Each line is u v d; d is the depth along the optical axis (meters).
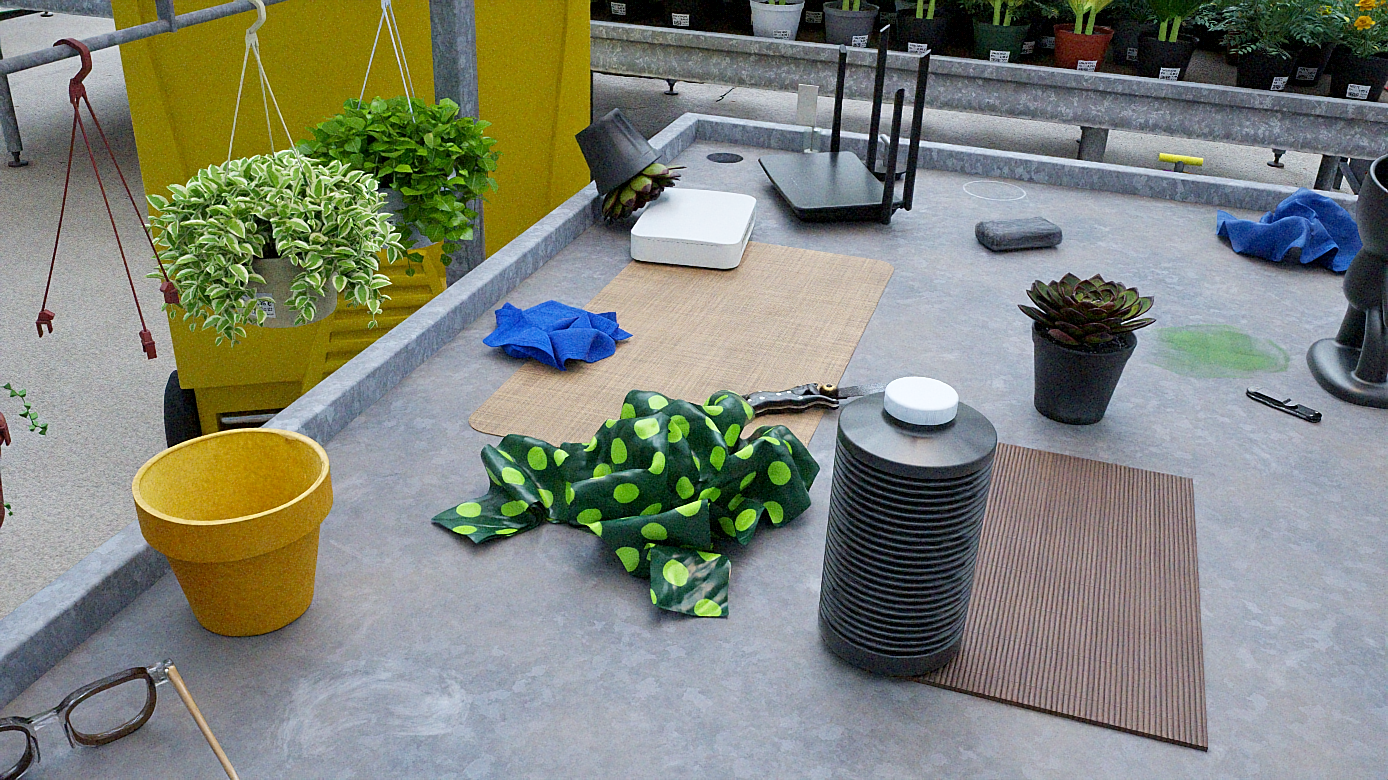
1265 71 2.721
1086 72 2.752
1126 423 1.111
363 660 0.782
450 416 1.076
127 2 1.854
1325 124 2.646
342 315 2.173
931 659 0.773
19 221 3.487
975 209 1.644
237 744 0.711
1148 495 0.992
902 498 0.714
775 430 0.971
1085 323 1.069
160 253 1.300
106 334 2.838
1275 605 0.870
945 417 0.721
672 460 0.914
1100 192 1.735
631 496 0.880
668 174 1.482
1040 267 1.458
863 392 1.117
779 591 0.865
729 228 1.429
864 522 0.739
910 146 1.545
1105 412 1.128
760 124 1.869
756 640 0.815
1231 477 1.030
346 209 1.262
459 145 1.547
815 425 1.083
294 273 1.282
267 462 0.835
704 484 0.921
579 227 1.494
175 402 2.194
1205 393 1.172
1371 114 2.597
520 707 0.749
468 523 0.918
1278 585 0.892
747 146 1.876
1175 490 1.001
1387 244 1.119
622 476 0.870
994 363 1.214
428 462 1.004
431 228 1.454
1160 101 2.733
